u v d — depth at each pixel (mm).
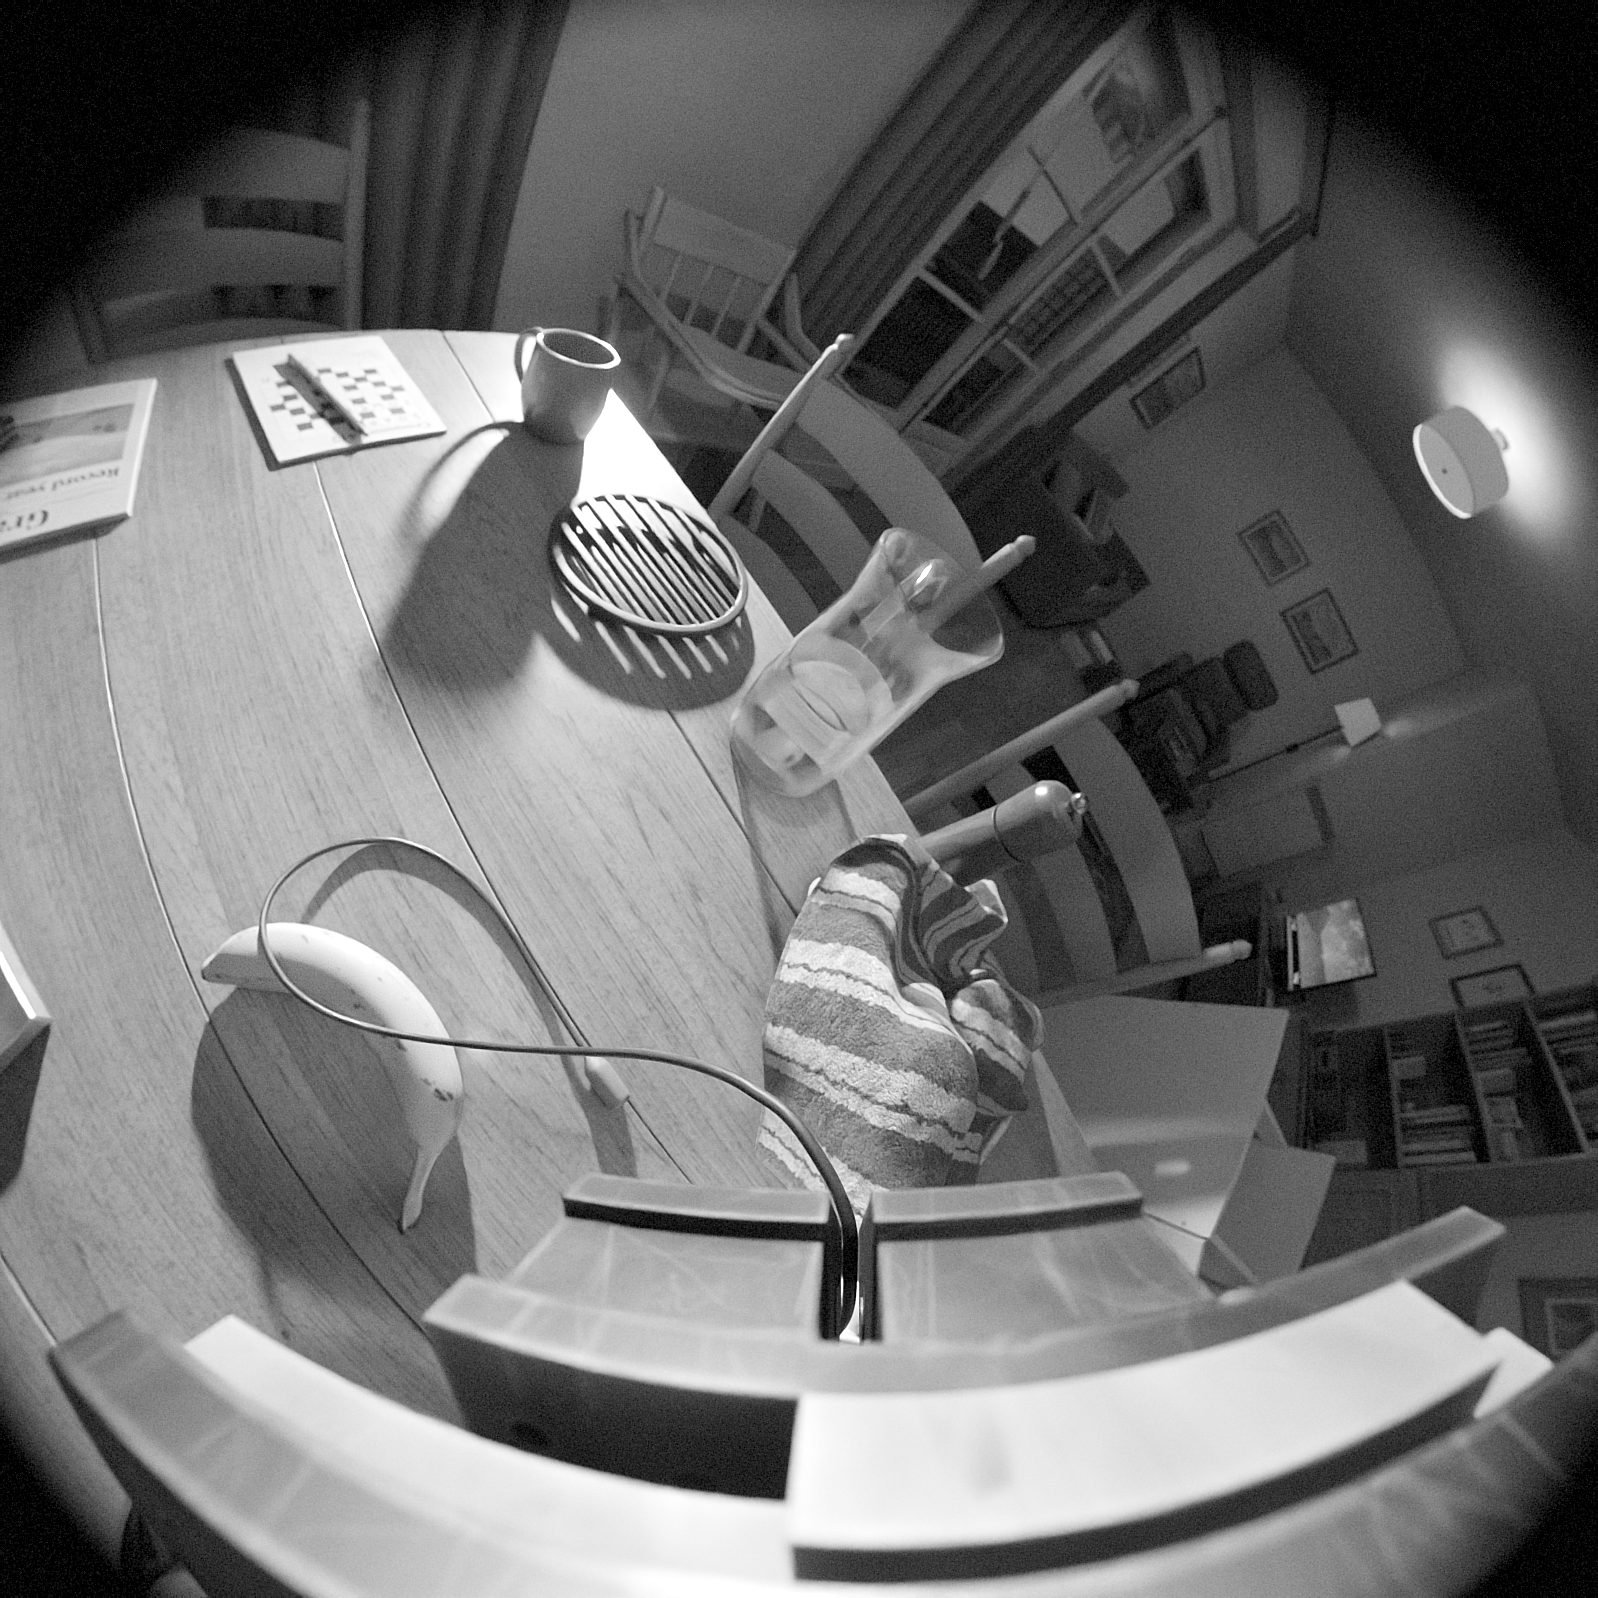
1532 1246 605
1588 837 1175
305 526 233
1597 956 919
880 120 512
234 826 190
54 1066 108
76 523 128
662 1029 300
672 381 811
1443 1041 1267
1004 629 2564
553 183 461
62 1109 106
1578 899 1124
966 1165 383
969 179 598
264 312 330
